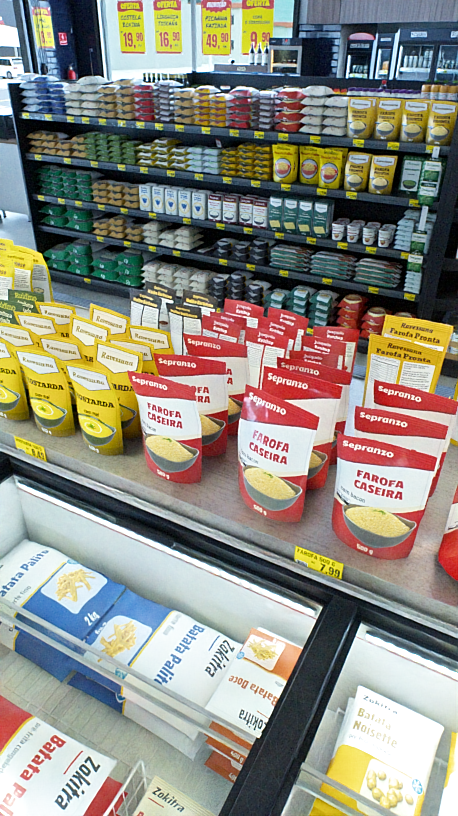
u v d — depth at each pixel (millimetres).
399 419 926
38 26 10624
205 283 4423
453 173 3176
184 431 1053
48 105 4364
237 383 1189
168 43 10847
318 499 1079
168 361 1103
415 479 863
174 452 1073
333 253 3928
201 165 3990
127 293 4825
